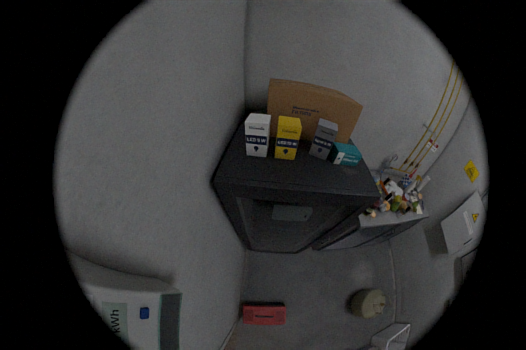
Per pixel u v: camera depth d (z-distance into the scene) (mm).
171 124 176
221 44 233
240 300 933
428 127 446
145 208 135
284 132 341
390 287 872
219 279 456
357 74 444
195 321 191
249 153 409
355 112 380
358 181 381
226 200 417
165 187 185
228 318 507
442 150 549
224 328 400
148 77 89
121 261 68
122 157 88
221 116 395
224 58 286
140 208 124
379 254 1235
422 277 499
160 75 109
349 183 372
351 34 278
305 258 1277
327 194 350
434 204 672
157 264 140
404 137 644
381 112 570
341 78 488
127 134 90
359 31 247
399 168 833
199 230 320
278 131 340
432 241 574
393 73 351
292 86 363
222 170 367
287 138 355
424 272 507
